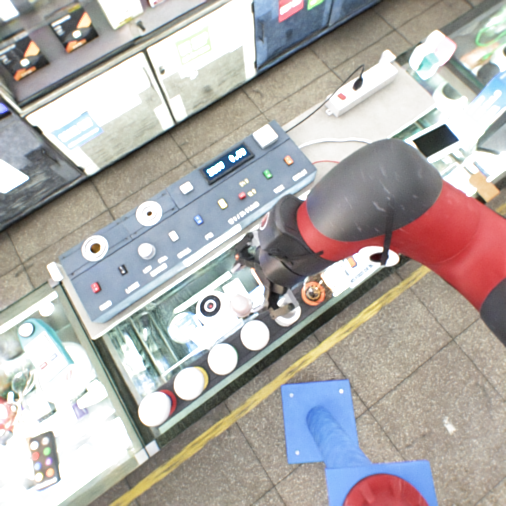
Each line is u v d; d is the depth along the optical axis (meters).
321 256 0.328
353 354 1.580
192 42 1.526
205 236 0.692
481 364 1.545
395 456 1.451
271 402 1.533
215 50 1.644
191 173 0.736
